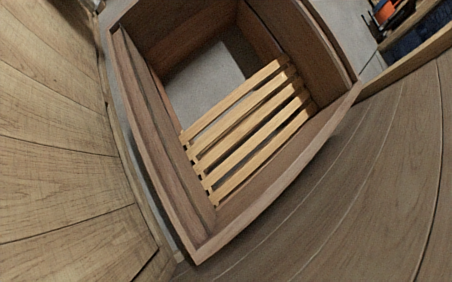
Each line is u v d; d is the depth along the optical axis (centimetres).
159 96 37.7
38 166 11.4
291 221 23.7
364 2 63.7
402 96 15.0
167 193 22.3
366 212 11.3
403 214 6.3
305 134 29.7
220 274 25.0
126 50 25.5
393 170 10.5
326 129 22.6
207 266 31.1
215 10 44.2
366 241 9.0
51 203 12.6
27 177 8.4
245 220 21.4
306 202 24.6
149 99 25.7
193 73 54.6
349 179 18.4
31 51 10.0
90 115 32.5
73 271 11.9
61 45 22.2
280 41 39.2
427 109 6.9
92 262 16.6
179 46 47.8
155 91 35.2
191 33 46.6
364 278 6.7
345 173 20.4
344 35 58.3
